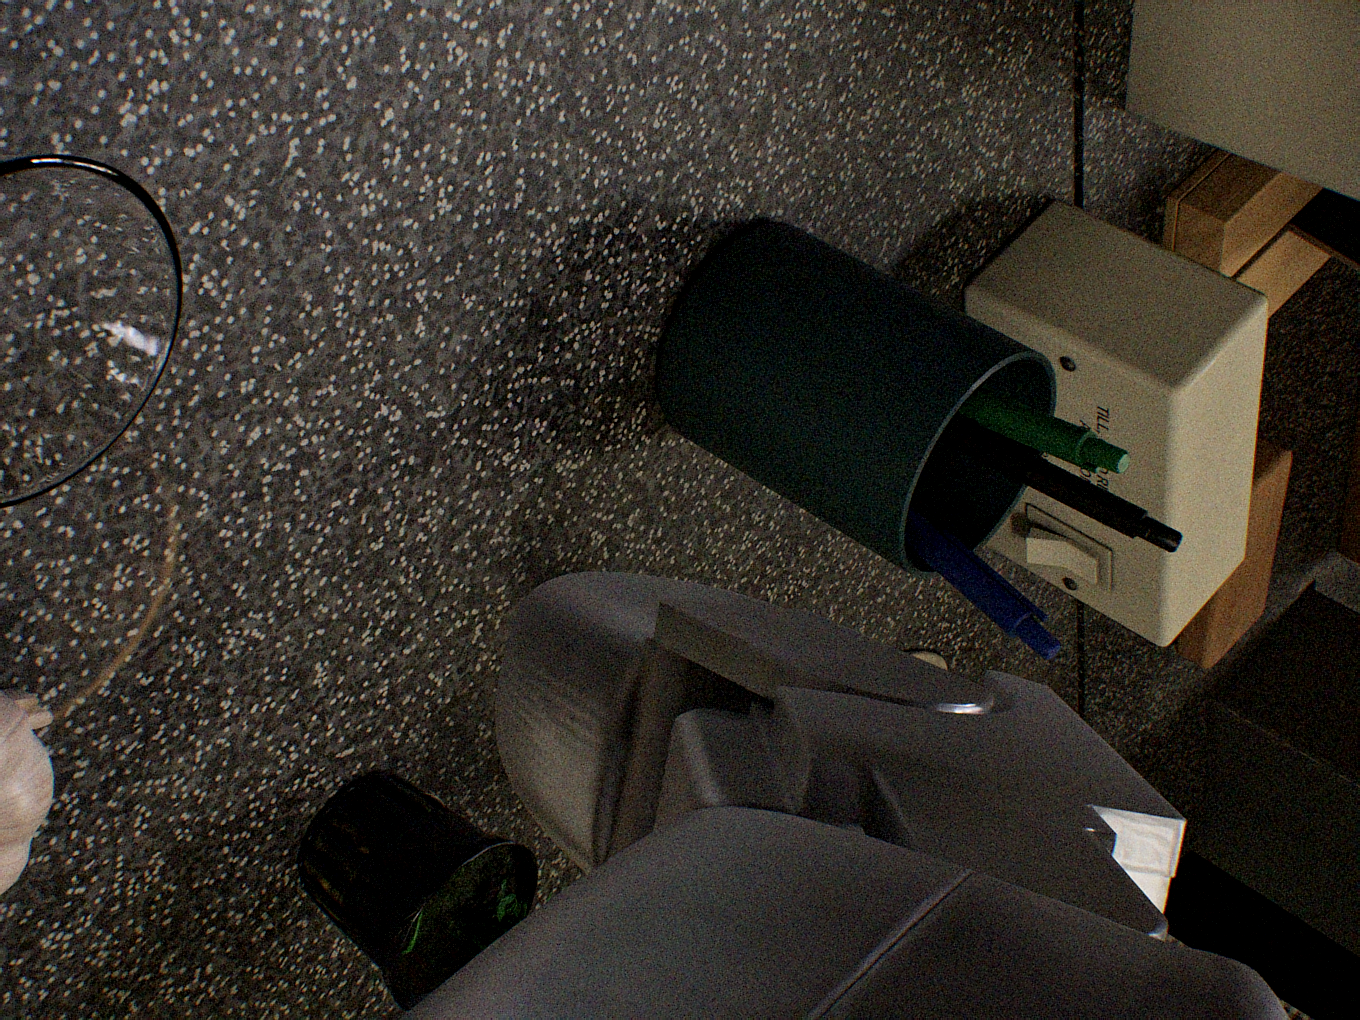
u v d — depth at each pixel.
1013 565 0.911
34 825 0.447
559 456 0.621
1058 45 0.728
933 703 0.140
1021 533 0.839
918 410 0.581
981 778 0.122
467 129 0.526
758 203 0.637
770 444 0.611
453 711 0.643
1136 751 1.157
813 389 0.598
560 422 0.614
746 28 0.592
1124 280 0.744
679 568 0.703
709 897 0.087
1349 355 1.109
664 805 0.139
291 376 0.521
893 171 0.686
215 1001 0.621
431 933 0.598
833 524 0.616
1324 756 1.185
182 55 0.450
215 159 0.470
